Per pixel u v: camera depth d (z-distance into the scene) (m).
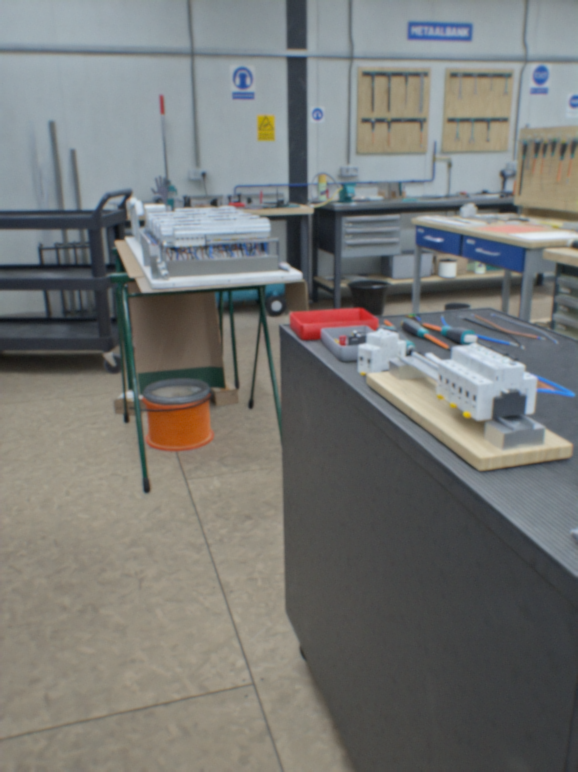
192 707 1.711
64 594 2.155
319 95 5.782
